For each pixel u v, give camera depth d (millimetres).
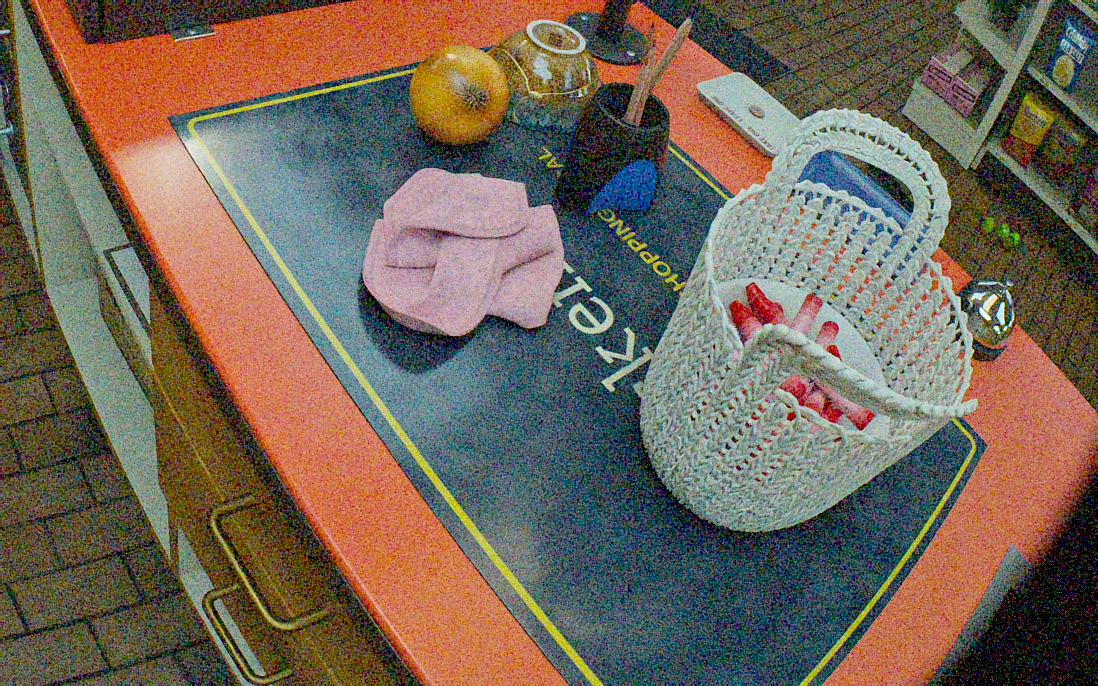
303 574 448
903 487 377
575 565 356
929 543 333
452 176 609
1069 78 1910
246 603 608
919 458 396
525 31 706
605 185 580
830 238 434
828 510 372
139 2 709
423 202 589
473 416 441
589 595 340
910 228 392
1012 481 359
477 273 513
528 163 645
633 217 602
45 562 1090
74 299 1436
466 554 363
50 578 1066
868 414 351
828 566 336
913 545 335
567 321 509
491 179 577
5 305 1534
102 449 1300
